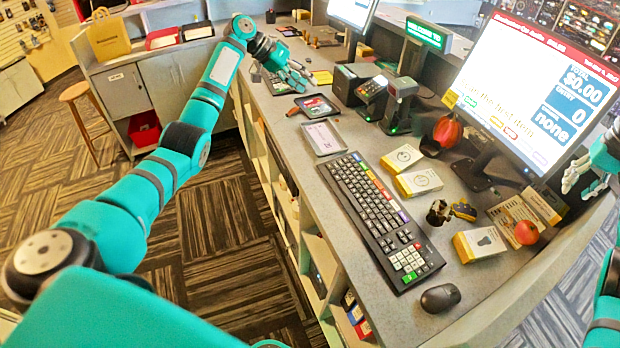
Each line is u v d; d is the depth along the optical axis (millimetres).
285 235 1575
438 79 1116
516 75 515
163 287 1416
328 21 1866
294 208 1209
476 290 522
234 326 1292
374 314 501
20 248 163
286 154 828
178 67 1736
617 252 193
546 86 453
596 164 328
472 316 403
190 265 1526
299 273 1408
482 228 600
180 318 115
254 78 589
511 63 521
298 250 1280
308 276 1402
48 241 181
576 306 1227
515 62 511
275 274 1509
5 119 2862
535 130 493
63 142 2392
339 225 652
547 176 476
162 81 1758
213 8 1973
